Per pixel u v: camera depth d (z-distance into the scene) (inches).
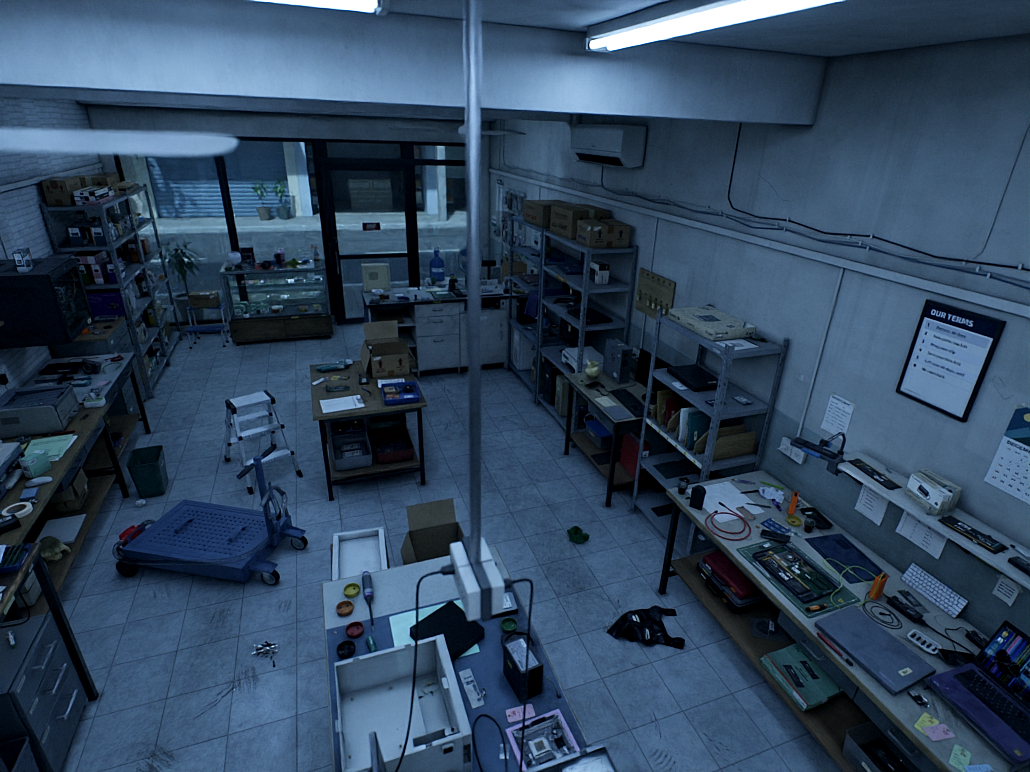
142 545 139.52
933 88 92.34
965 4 64.29
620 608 135.90
